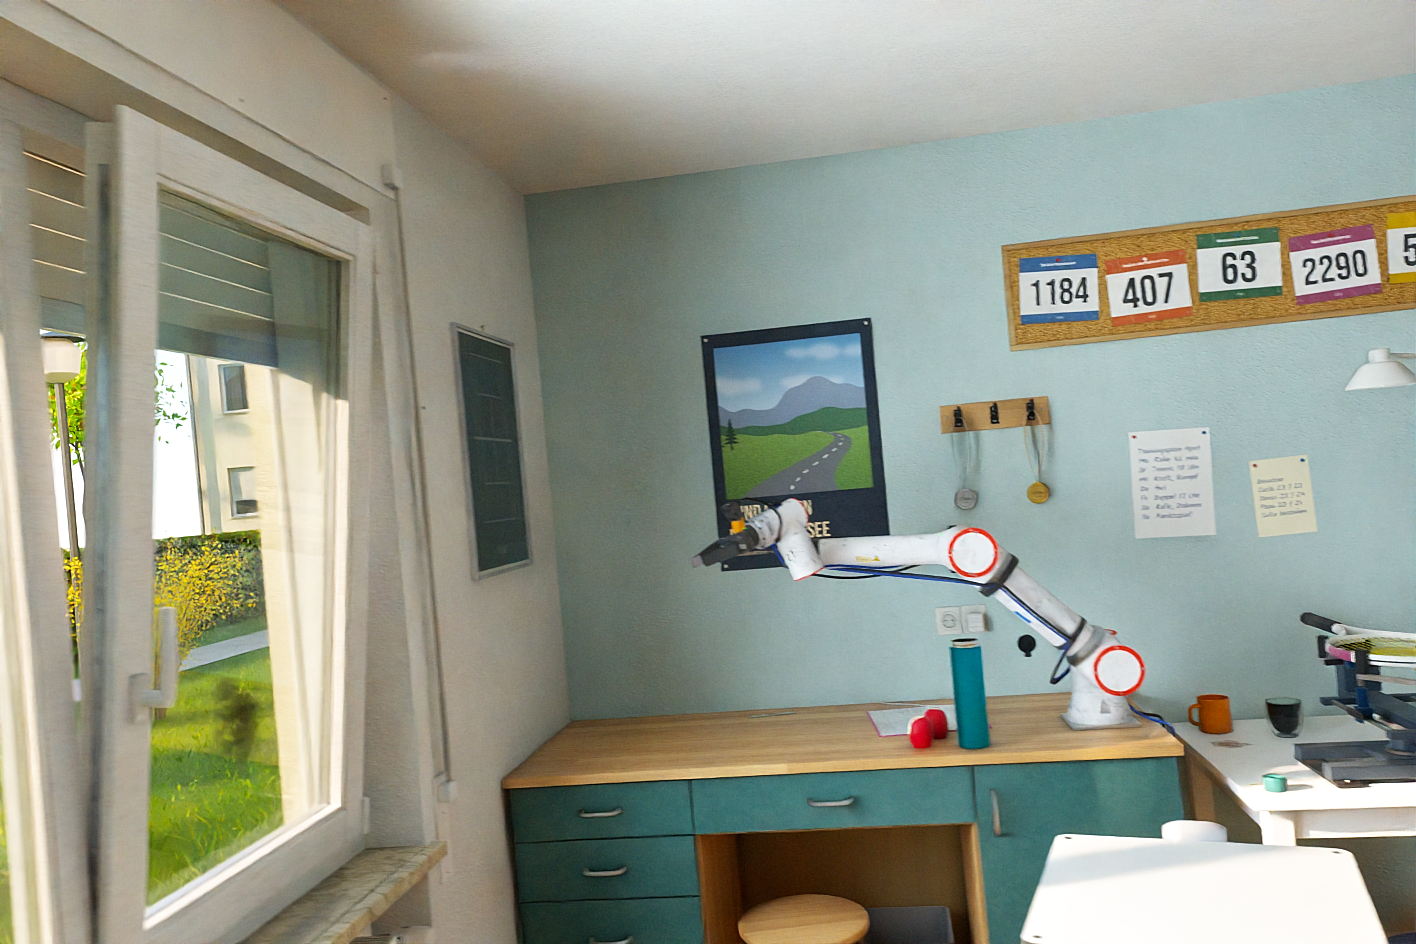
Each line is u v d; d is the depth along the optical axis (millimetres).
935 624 3198
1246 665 3081
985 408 3155
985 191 3164
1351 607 3042
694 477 3291
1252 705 3080
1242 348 3073
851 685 3234
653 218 3300
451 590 2521
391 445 2275
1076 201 3129
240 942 1843
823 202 3228
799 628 3253
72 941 1489
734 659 3281
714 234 3274
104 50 1509
